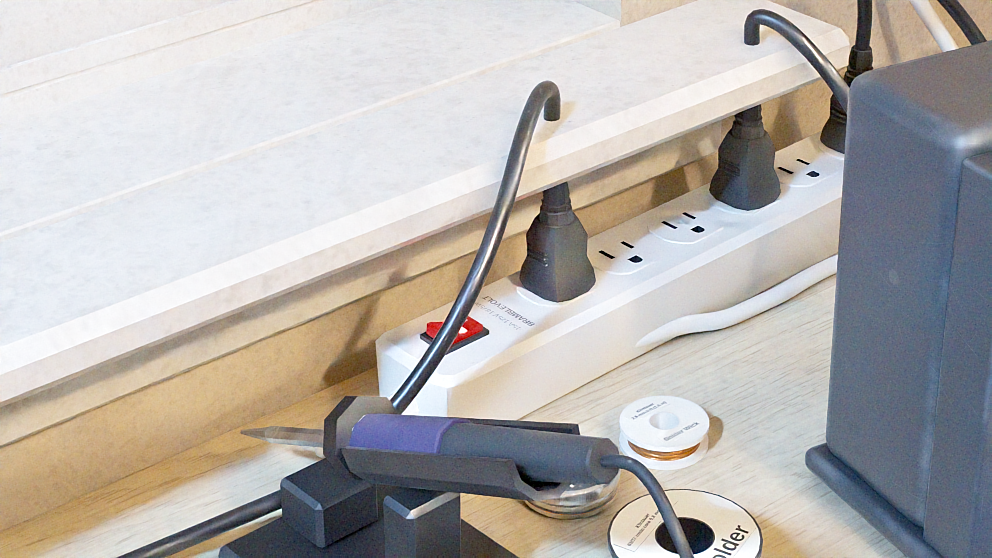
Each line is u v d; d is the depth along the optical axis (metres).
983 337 0.561
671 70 0.744
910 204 0.579
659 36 0.776
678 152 0.833
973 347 0.568
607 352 0.741
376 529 0.637
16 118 0.725
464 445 0.547
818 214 0.805
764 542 0.648
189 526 0.667
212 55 0.773
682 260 0.760
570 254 0.725
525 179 0.683
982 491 0.588
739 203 0.793
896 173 0.582
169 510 0.676
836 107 0.834
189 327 0.610
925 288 0.584
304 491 0.624
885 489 0.637
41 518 0.675
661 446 0.683
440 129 0.702
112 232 0.636
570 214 0.723
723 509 0.618
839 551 0.642
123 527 0.668
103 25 0.740
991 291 0.552
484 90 0.733
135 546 0.658
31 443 0.683
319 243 0.633
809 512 0.662
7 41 0.716
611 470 0.508
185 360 0.697
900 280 0.596
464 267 0.794
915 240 0.582
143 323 0.596
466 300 0.654
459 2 0.819
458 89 0.735
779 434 0.706
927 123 0.563
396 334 0.716
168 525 0.668
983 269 0.553
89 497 0.685
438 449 0.556
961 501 0.595
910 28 0.932
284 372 0.751
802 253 0.809
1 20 0.710
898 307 0.601
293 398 0.760
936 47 0.953
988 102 0.568
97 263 0.617
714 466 0.689
